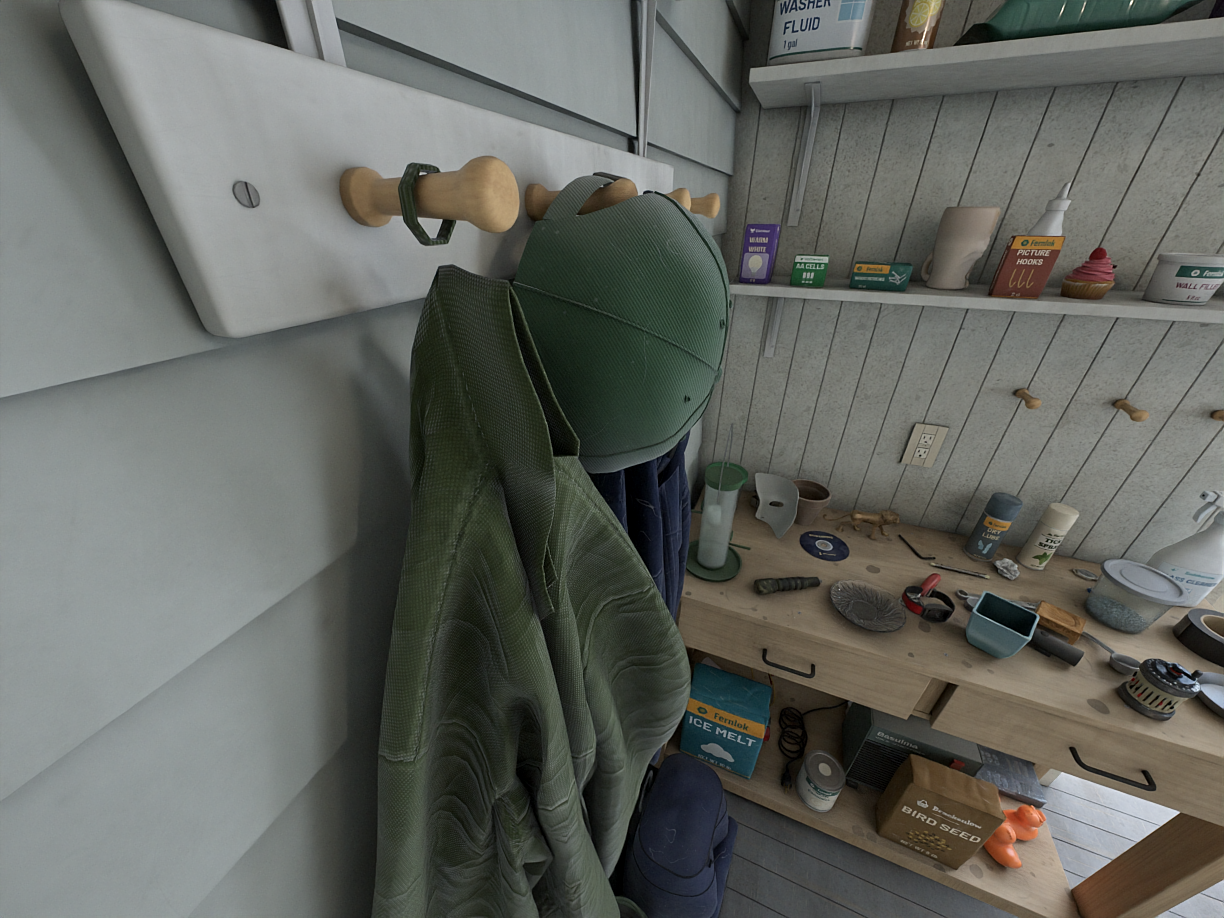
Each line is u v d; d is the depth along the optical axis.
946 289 0.858
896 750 1.302
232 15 0.160
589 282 0.242
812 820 1.266
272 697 0.221
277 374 0.197
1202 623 0.864
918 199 0.901
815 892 1.228
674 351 0.259
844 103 0.877
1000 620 0.879
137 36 0.120
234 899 0.225
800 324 1.093
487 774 0.300
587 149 0.352
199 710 0.193
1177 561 0.928
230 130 0.143
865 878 1.253
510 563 0.226
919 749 1.143
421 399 0.209
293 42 0.167
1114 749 0.770
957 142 0.842
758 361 1.174
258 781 0.219
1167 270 0.716
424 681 0.231
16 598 0.136
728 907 1.201
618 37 0.414
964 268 0.836
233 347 0.180
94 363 0.138
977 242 0.804
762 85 0.750
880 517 1.139
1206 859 0.833
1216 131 0.722
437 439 0.204
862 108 0.870
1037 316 0.914
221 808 0.205
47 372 0.130
